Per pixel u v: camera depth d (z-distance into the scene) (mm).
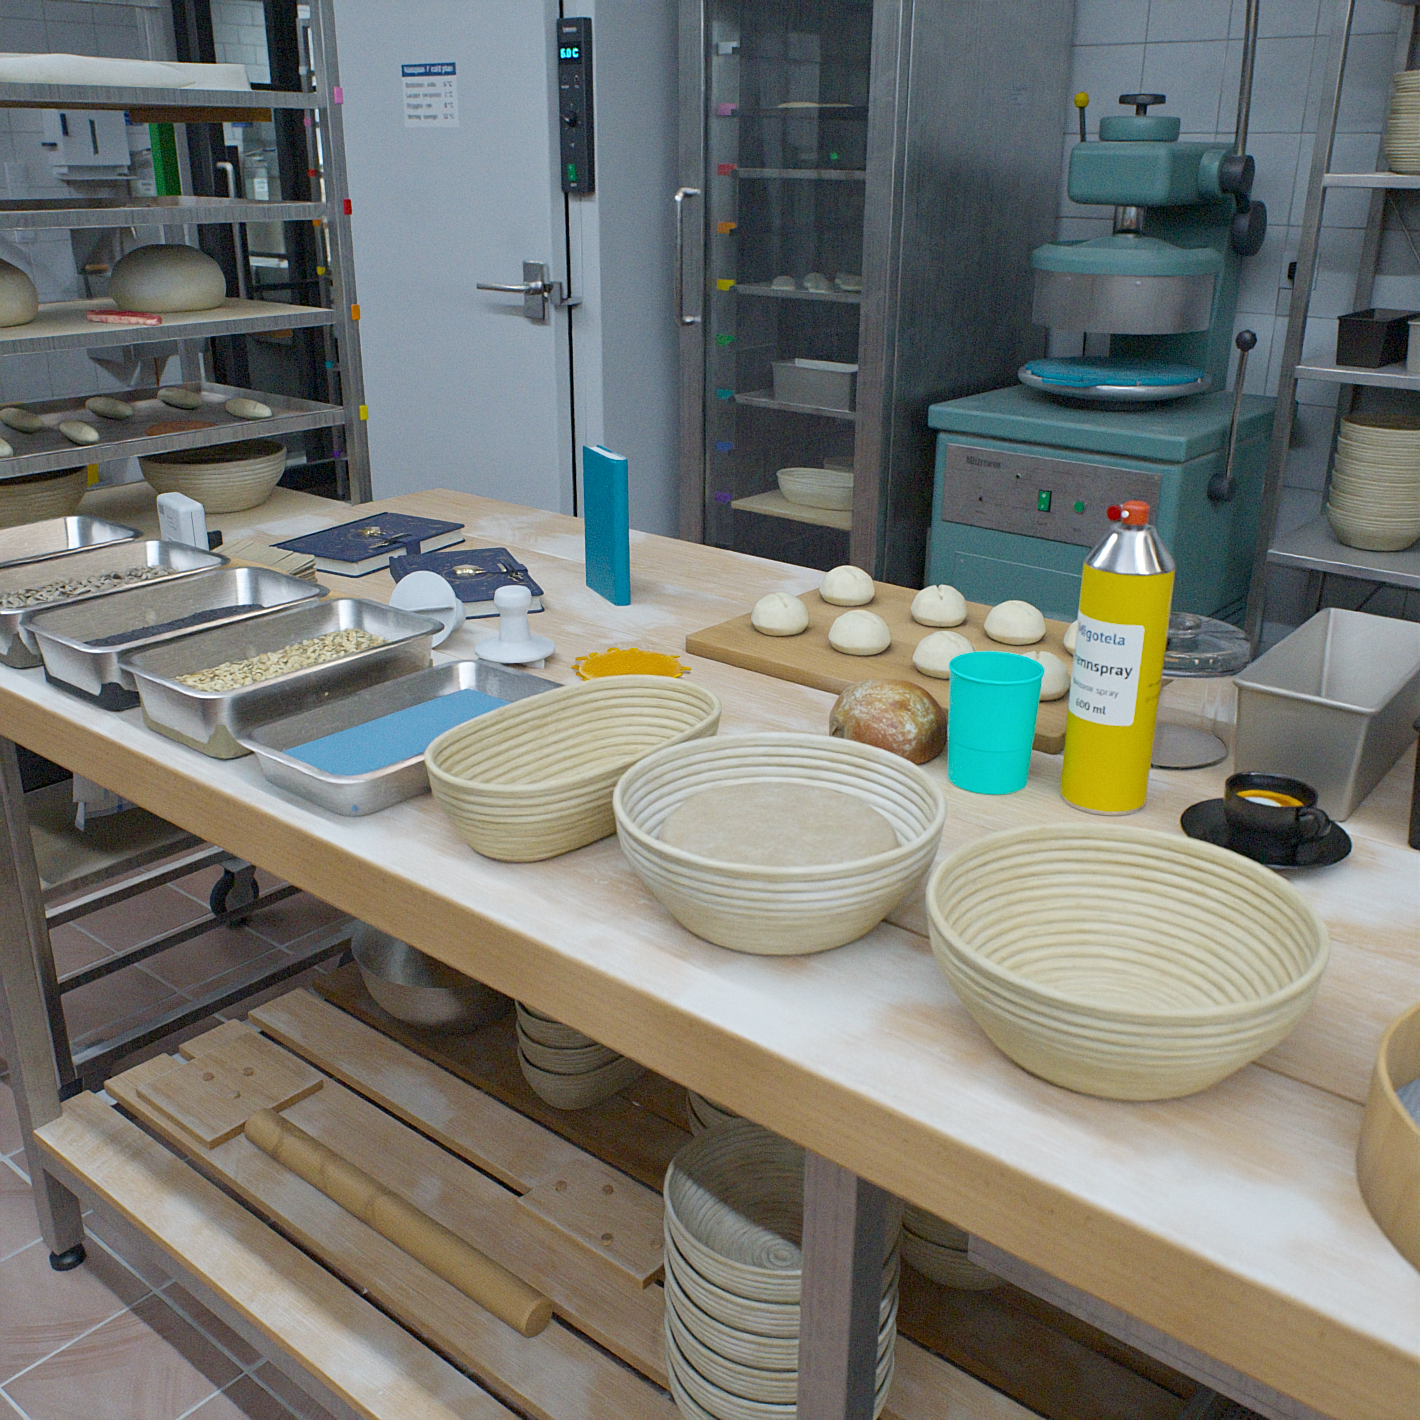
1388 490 3122
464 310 3814
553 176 3507
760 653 1435
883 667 1399
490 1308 1522
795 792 1022
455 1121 1849
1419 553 3201
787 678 1411
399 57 3709
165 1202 1704
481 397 3864
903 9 3033
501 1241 1647
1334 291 3409
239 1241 1644
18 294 1933
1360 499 3157
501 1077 1937
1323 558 3157
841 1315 937
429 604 1490
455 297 3822
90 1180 1744
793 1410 1279
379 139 3842
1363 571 3098
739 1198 1410
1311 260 2993
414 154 3772
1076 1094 798
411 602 1497
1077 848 924
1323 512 3525
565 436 3745
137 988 2559
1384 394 3401
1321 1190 726
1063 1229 735
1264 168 3433
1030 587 3323
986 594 3403
